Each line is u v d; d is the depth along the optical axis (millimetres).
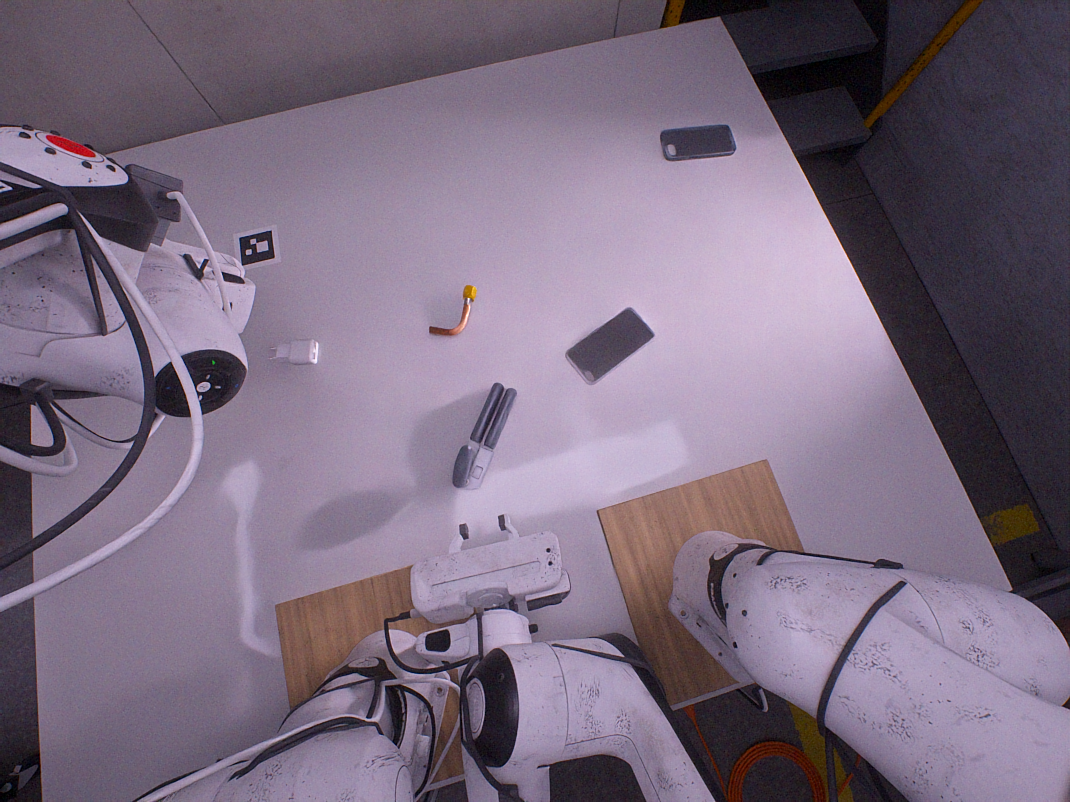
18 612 1379
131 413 744
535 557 546
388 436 735
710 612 574
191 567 684
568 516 705
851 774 1267
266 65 875
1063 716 222
